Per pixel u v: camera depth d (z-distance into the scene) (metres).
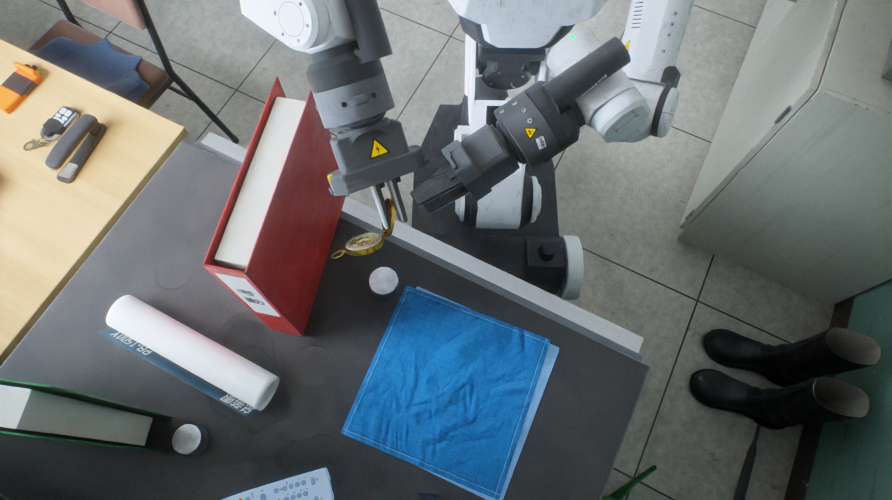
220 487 0.892
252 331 0.986
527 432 0.924
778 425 1.679
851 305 1.785
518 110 0.681
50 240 1.145
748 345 1.761
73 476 0.897
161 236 1.052
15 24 2.311
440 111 1.959
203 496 0.887
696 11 2.353
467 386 0.950
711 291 1.897
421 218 1.806
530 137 0.676
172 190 1.088
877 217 1.458
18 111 1.261
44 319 0.992
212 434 0.922
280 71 2.229
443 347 0.974
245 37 2.291
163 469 0.901
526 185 1.341
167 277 1.022
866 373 1.559
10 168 1.207
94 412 0.769
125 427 0.848
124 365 0.963
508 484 0.894
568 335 0.985
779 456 1.704
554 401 0.944
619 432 0.926
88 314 0.996
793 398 1.506
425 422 0.928
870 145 1.286
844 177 1.399
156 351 0.939
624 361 0.969
